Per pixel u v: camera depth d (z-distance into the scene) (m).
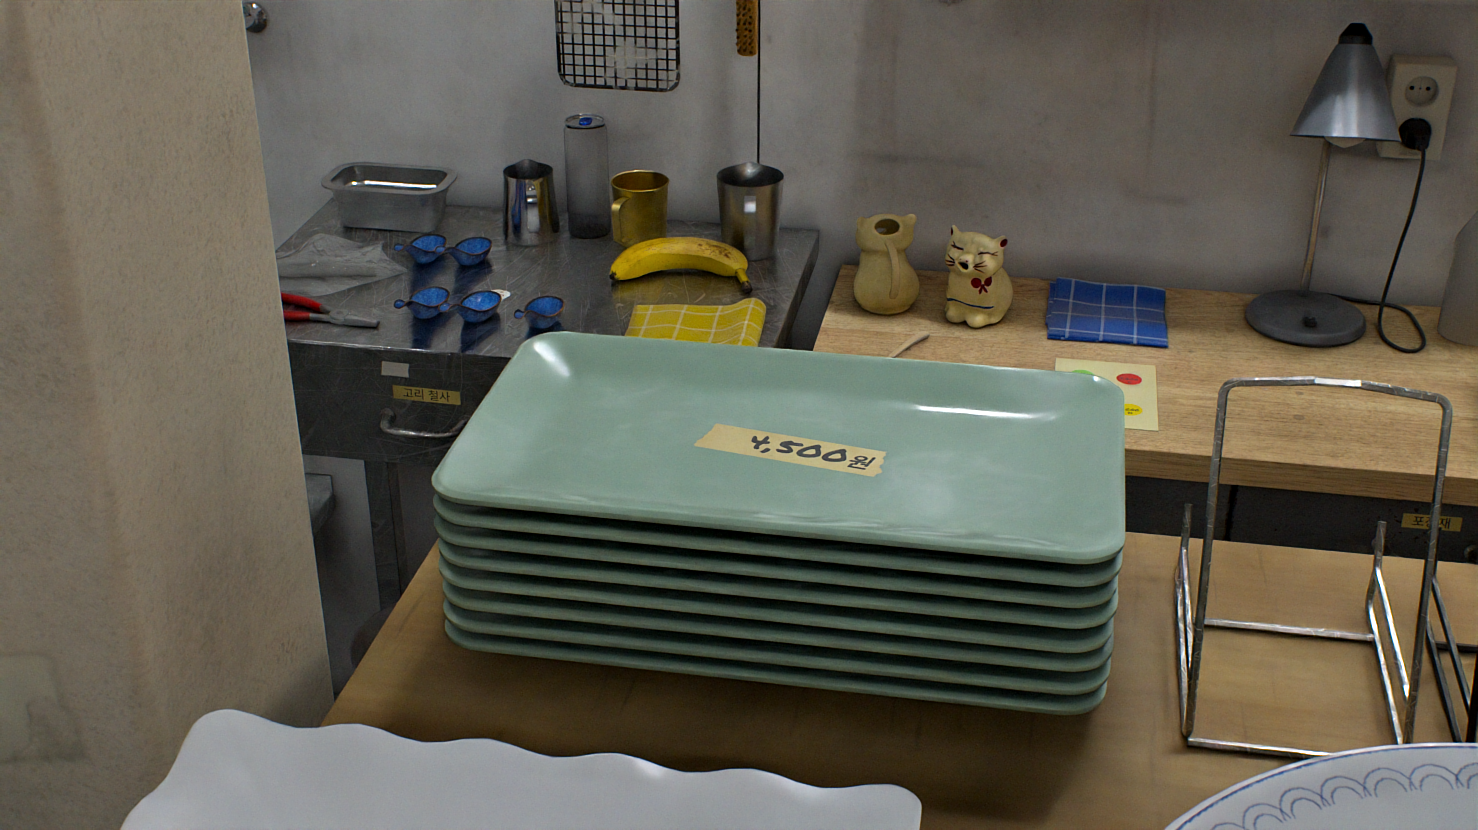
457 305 2.102
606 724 0.788
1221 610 0.867
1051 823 0.731
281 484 0.774
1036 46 2.281
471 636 0.810
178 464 0.679
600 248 2.382
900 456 0.821
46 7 0.565
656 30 2.311
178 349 0.671
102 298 0.614
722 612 0.772
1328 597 0.877
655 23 2.307
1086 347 2.230
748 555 0.779
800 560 0.776
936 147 2.367
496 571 0.785
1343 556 0.910
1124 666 0.826
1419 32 2.188
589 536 0.766
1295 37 2.218
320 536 2.851
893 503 0.784
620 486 0.797
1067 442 0.829
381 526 2.723
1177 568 0.876
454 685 0.813
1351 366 2.183
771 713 0.795
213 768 0.575
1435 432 2.034
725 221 2.330
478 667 0.825
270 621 0.775
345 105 2.493
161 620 0.676
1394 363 2.190
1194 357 2.205
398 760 0.579
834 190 2.421
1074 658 0.758
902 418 0.854
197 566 0.702
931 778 0.756
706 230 2.438
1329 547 2.046
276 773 0.576
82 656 0.665
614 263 2.280
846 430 0.844
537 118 2.450
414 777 0.574
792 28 2.327
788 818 0.556
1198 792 0.748
